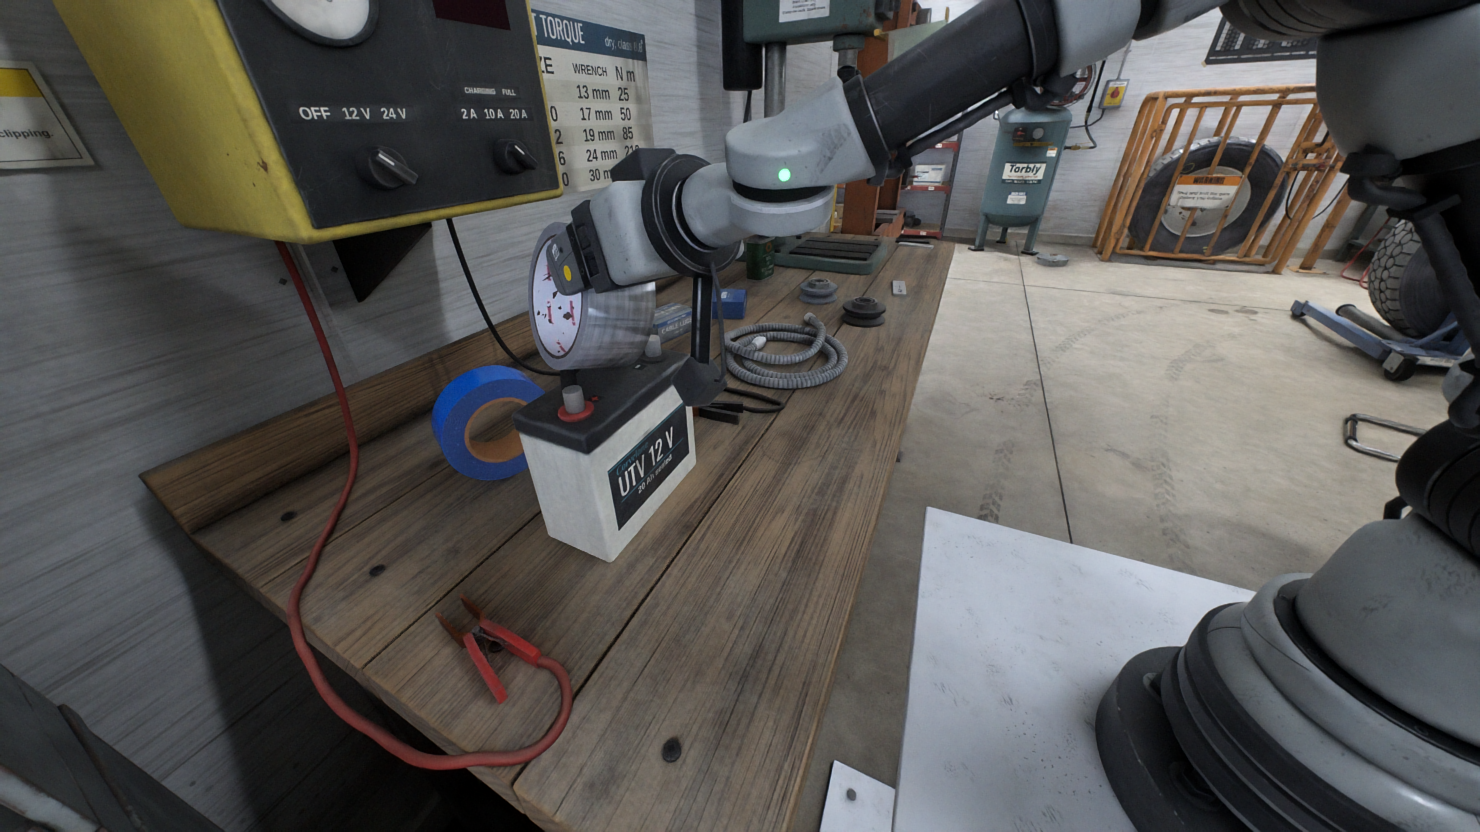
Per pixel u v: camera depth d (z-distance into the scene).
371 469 0.609
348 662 0.393
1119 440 2.091
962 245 5.333
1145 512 1.713
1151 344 2.938
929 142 0.205
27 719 0.373
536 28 0.831
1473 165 0.151
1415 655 0.216
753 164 0.206
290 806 0.722
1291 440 2.055
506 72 0.495
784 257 1.386
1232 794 0.275
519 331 0.860
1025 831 0.320
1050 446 2.068
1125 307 3.504
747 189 0.220
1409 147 0.153
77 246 0.448
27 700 0.407
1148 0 0.155
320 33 0.355
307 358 0.629
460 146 0.467
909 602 1.422
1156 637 0.435
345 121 0.379
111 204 0.461
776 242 1.473
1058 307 3.544
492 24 0.471
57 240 0.438
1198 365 2.680
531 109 0.530
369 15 0.378
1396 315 2.587
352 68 0.377
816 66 2.126
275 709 0.677
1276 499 1.750
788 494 0.545
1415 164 0.159
